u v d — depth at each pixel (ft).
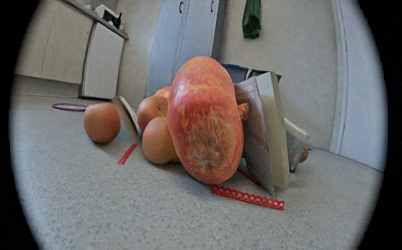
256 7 3.420
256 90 0.518
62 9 2.176
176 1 3.274
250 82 0.556
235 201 0.506
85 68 3.793
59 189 0.280
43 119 0.776
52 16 1.937
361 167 1.479
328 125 3.449
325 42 3.267
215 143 0.444
